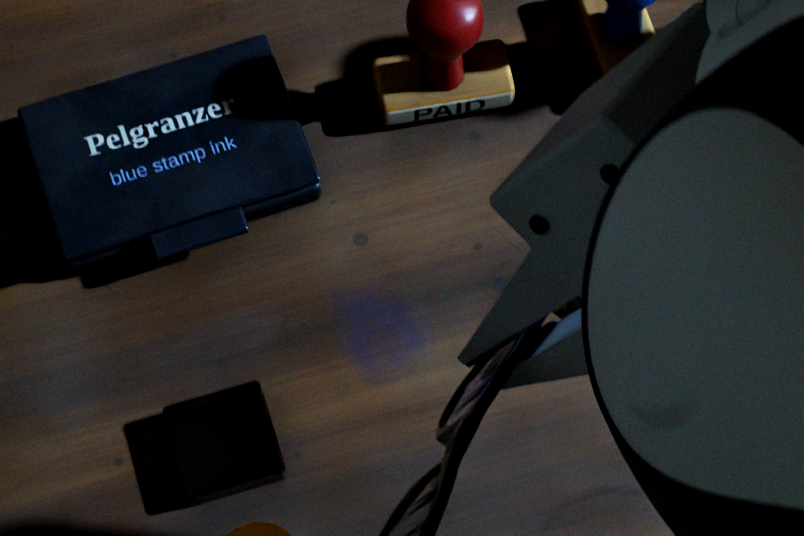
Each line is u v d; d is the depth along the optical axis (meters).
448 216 0.789
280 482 0.738
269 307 0.771
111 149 0.781
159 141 0.783
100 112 0.789
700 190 0.313
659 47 0.507
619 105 0.493
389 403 0.752
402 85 0.797
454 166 0.799
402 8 0.834
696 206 0.312
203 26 0.830
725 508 0.313
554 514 0.732
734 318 0.302
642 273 0.321
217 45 0.825
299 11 0.833
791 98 0.308
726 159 0.311
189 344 0.763
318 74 0.819
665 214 0.318
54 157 0.779
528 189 0.525
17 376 0.757
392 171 0.798
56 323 0.767
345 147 0.803
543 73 0.819
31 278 0.776
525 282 0.585
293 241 0.784
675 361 0.313
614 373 0.330
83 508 0.733
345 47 0.825
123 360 0.760
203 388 0.755
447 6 0.746
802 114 0.305
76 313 0.769
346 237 0.785
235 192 0.772
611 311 0.330
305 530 0.729
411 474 0.739
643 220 0.324
